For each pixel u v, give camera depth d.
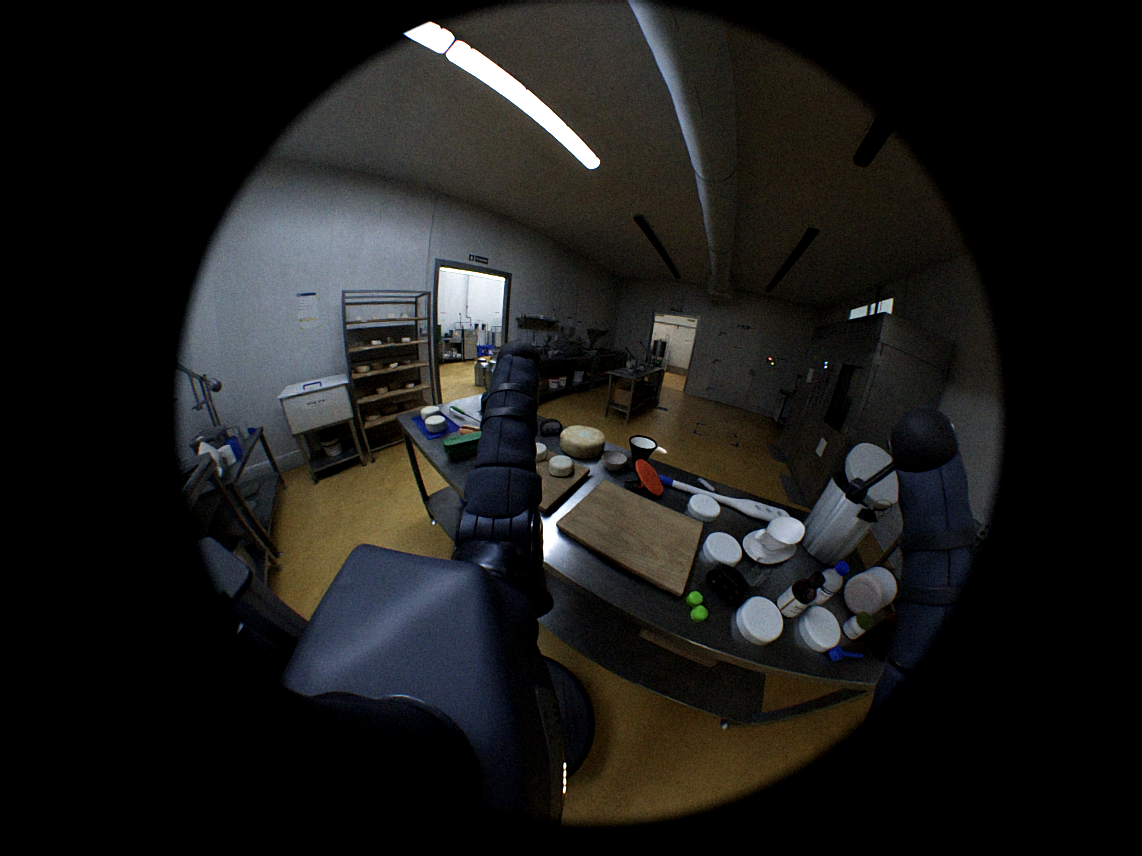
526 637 0.131
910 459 0.085
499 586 0.142
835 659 0.152
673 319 9.115
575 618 0.764
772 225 1.735
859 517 0.324
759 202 1.446
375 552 0.115
